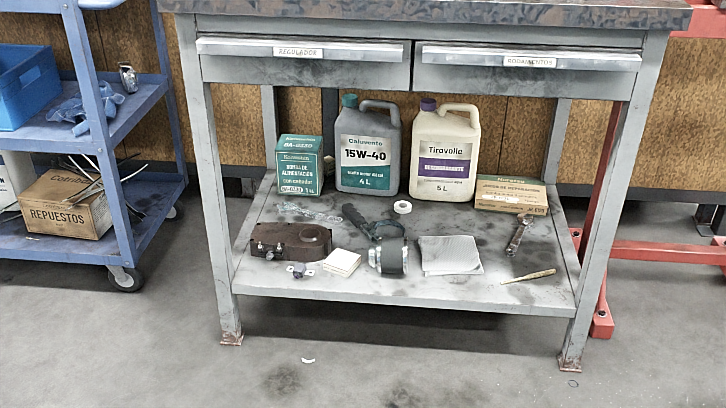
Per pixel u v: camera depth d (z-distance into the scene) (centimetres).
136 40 189.3
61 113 166.6
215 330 168.4
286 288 152.5
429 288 152.7
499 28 114.3
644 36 112.5
